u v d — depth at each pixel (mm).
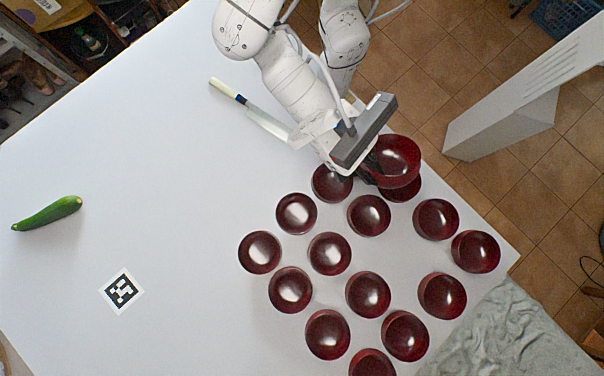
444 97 1835
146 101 901
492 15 1940
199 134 885
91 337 785
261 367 779
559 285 1653
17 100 1530
